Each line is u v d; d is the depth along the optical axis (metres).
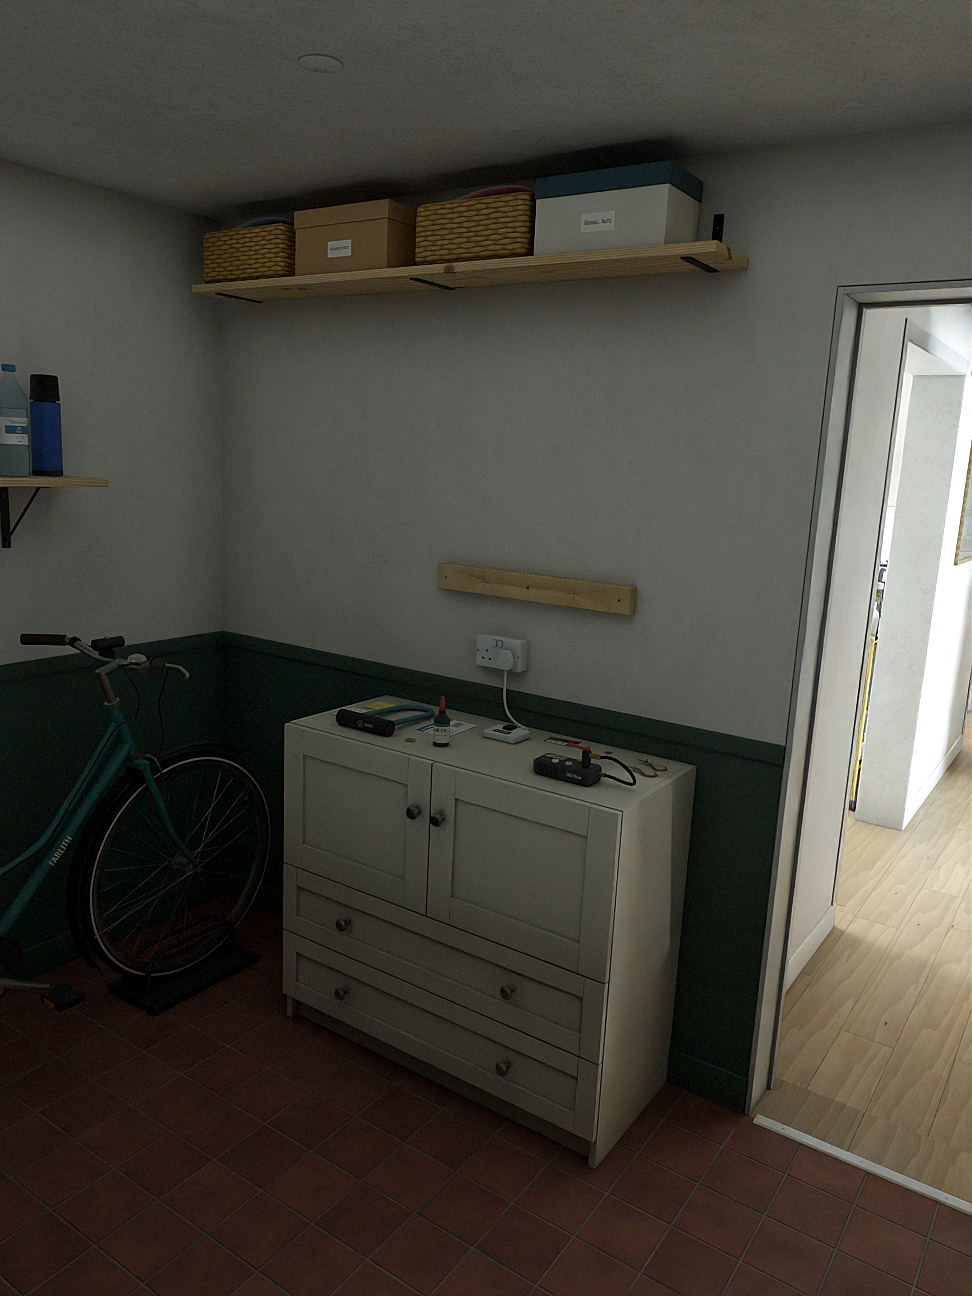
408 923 2.435
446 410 2.678
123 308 2.834
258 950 3.133
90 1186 2.114
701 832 2.416
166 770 2.764
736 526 2.259
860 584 3.073
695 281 2.235
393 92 1.892
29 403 2.554
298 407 2.991
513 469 2.582
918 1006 2.988
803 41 1.580
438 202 2.601
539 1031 2.246
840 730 3.147
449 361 2.651
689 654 2.369
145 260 2.870
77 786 2.543
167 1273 1.903
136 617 3.031
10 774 2.759
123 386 2.872
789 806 2.314
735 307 2.191
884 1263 2.010
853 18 1.492
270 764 3.287
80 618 2.869
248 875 3.433
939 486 4.162
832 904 3.427
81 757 2.943
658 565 2.383
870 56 1.625
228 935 3.066
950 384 4.085
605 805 2.088
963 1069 2.681
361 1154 2.249
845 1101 2.521
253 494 3.155
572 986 2.176
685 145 2.124
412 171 2.421
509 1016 2.291
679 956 2.499
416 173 2.437
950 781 5.210
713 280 2.211
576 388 2.444
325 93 1.915
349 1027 2.676
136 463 2.948
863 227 2.019
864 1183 2.236
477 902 2.309
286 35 1.653
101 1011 2.760
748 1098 2.439
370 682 2.977
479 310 2.574
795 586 2.200
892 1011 2.953
